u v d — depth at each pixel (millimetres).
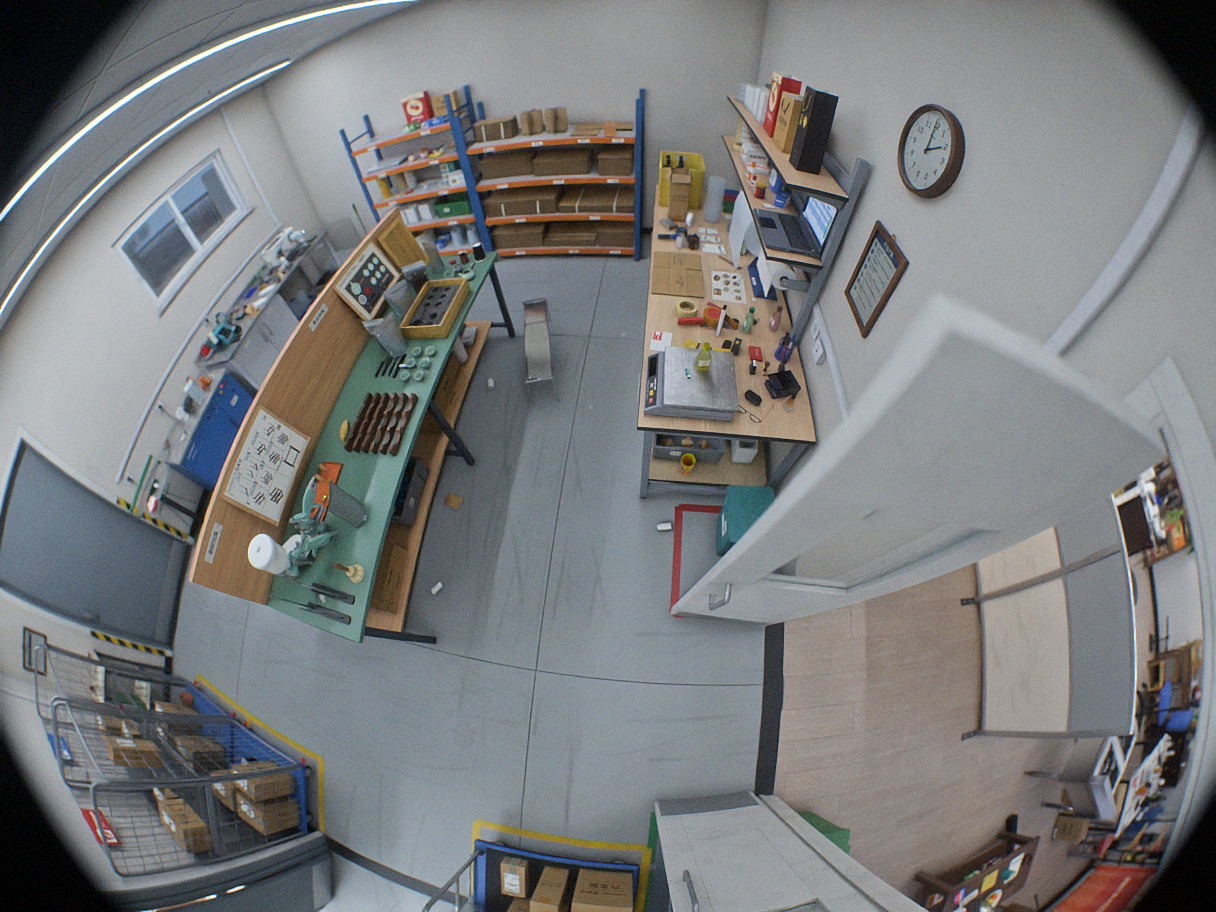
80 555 834
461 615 2055
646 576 2165
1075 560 1132
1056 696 985
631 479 2438
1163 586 1330
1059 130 202
